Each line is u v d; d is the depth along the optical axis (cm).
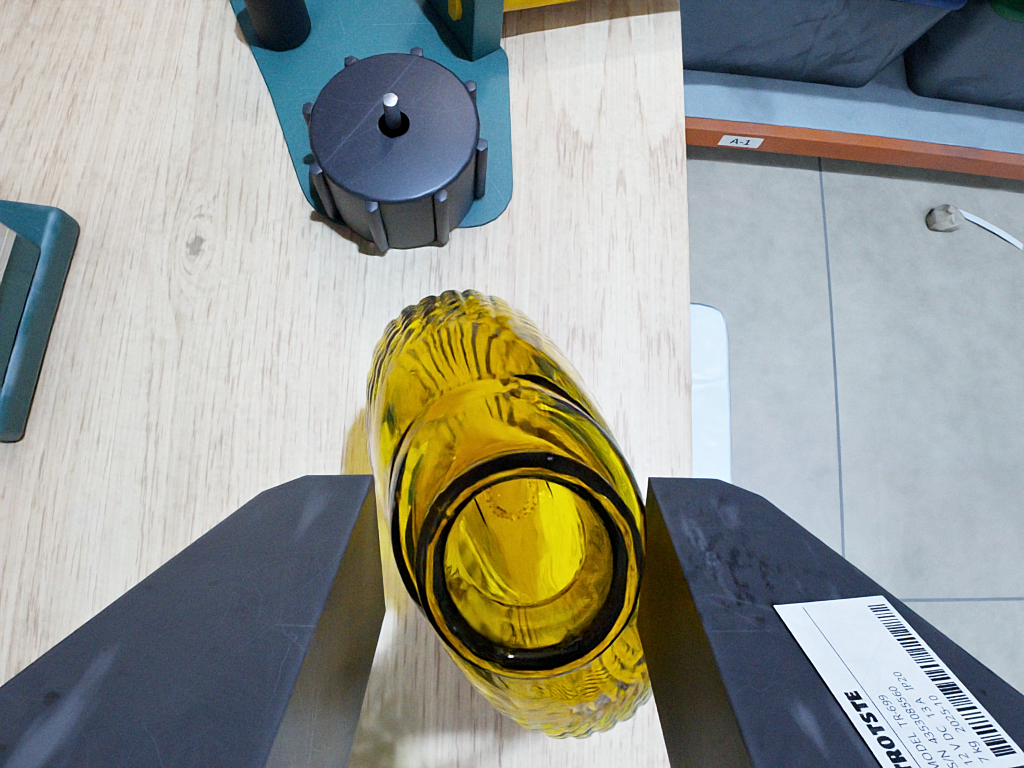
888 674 6.0
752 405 111.5
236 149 29.6
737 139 109.8
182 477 26.7
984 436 113.0
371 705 25.5
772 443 110.5
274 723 5.6
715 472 109.0
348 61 25.8
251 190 29.3
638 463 27.9
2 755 5.1
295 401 27.6
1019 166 111.0
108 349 27.5
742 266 116.3
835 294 116.4
